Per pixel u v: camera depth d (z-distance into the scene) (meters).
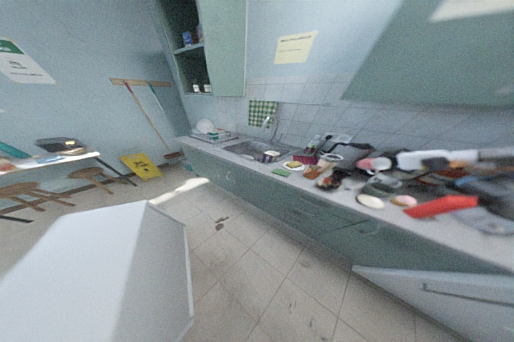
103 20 0.960
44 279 0.392
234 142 1.183
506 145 0.513
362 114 0.707
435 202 0.422
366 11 0.500
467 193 0.557
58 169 1.329
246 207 1.417
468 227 0.449
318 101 0.786
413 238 0.487
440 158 0.391
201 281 0.853
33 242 1.051
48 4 0.806
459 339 0.669
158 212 0.803
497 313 0.453
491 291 0.412
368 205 0.514
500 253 0.375
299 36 0.652
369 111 0.682
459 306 0.536
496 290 0.401
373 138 0.750
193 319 0.695
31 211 1.317
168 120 1.644
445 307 0.590
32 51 0.866
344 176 0.546
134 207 0.642
